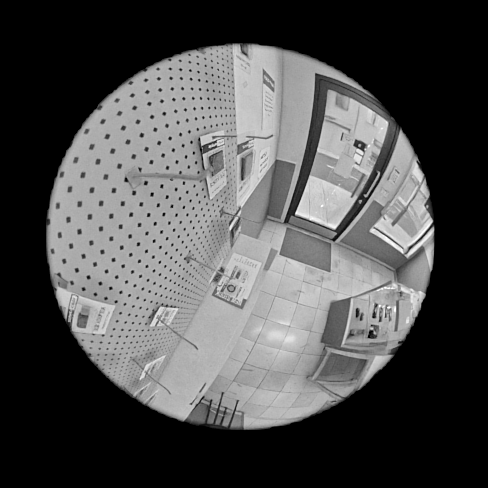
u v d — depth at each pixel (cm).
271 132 69.4
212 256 48.5
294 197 149.4
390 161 39.5
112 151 6.8
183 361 33.6
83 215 6.0
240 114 29.6
